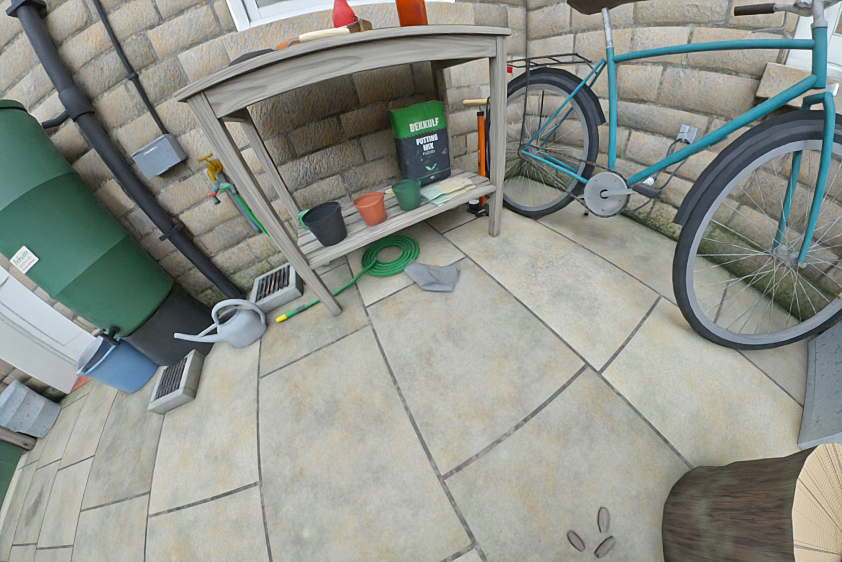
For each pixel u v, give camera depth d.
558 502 0.326
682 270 0.438
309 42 0.337
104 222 0.441
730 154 0.281
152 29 0.332
